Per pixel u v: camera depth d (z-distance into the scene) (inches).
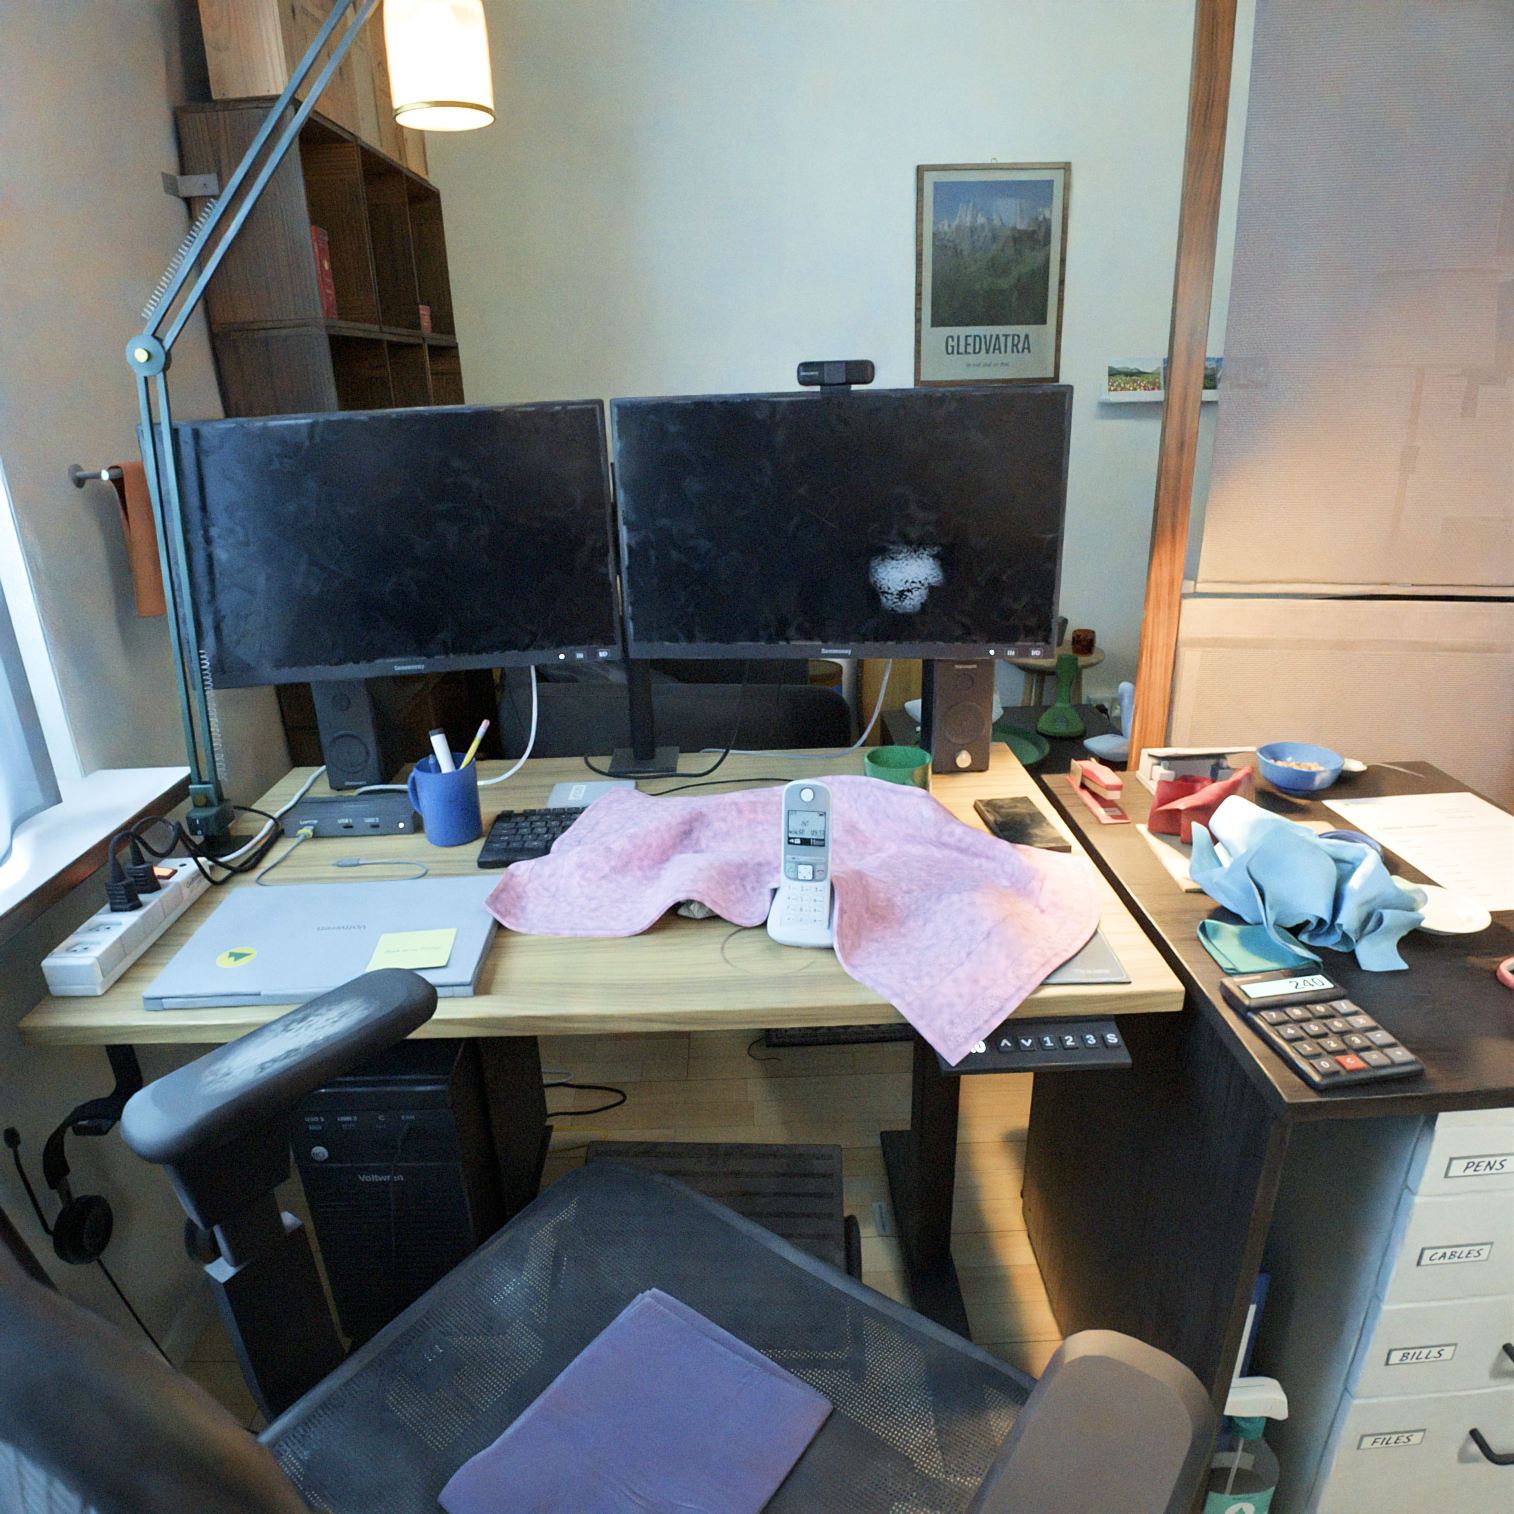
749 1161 61.26
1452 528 52.93
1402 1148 33.87
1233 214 103.54
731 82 98.97
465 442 47.23
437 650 50.43
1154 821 47.88
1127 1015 44.54
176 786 49.21
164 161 58.51
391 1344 31.61
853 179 102.25
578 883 45.19
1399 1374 36.39
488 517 48.57
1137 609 118.64
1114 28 97.39
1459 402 50.69
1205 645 57.17
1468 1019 34.00
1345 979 36.63
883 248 104.62
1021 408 45.31
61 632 48.89
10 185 45.29
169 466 43.95
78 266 50.46
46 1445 6.03
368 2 37.79
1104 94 99.52
